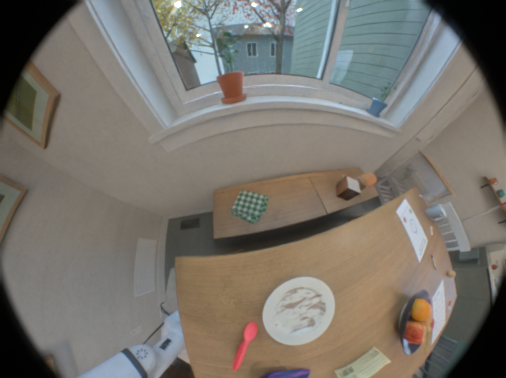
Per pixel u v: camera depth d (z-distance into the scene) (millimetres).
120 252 407
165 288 682
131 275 422
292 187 640
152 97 157
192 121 247
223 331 127
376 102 201
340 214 917
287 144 447
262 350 96
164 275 756
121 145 212
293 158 548
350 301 122
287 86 272
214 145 389
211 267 211
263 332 123
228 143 397
